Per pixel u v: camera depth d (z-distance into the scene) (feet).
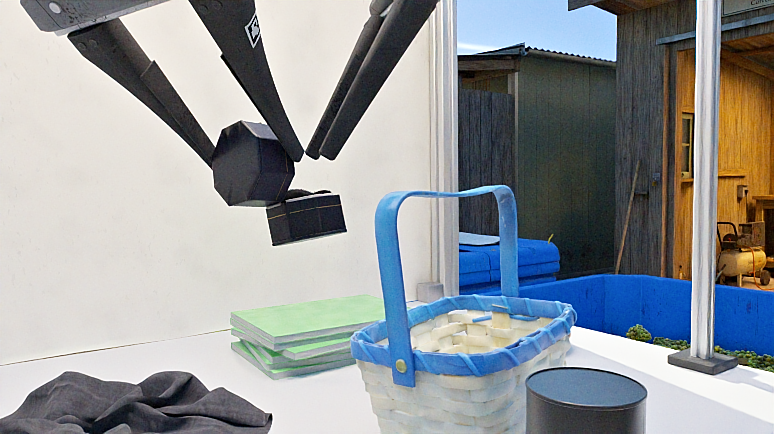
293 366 2.443
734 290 7.185
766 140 22.222
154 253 2.980
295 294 3.443
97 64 1.056
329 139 1.139
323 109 3.489
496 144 19.575
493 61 19.037
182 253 3.053
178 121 1.139
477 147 19.107
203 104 3.088
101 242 2.855
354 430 1.884
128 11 0.972
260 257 3.317
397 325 1.441
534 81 20.334
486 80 20.894
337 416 1.998
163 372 2.069
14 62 2.616
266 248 3.330
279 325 2.543
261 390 2.262
